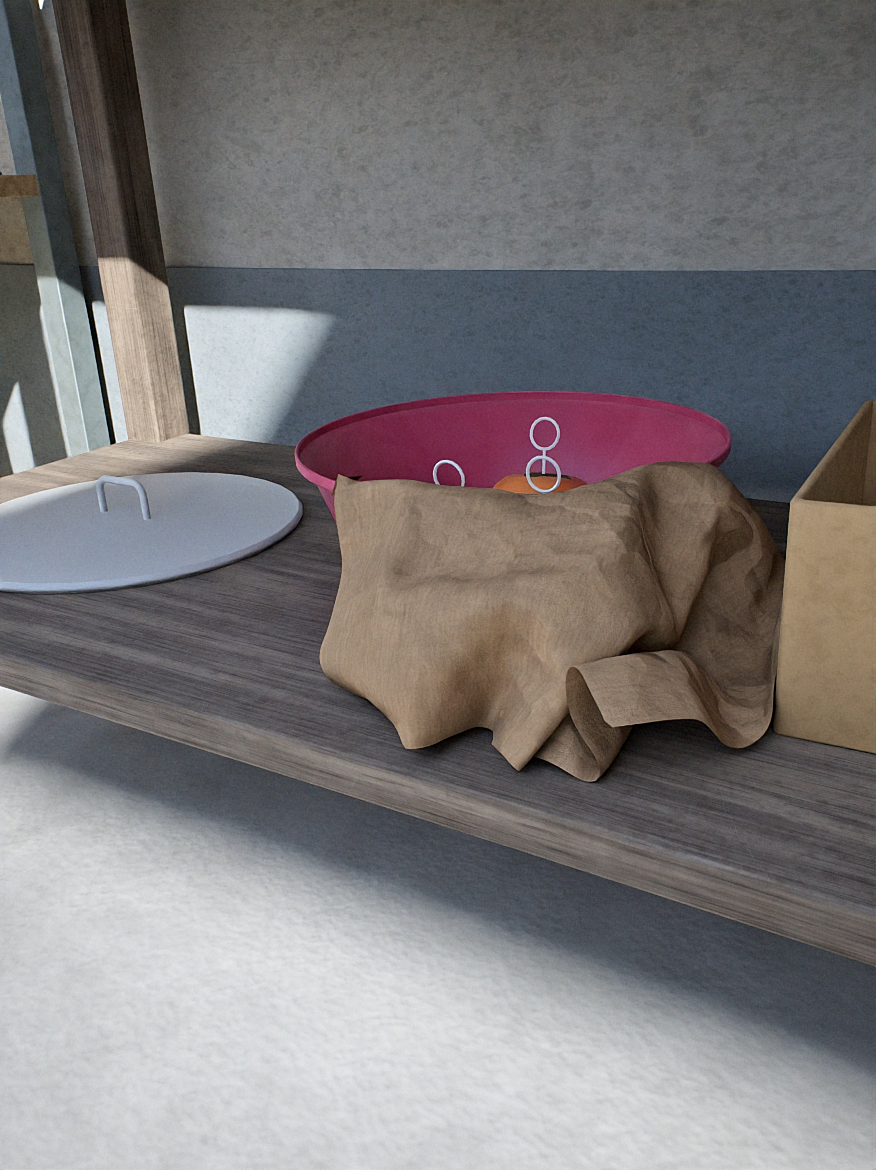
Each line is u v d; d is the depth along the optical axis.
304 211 1.055
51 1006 0.709
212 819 0.902
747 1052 0.645
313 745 0.528
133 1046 0.673
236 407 1.189
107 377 1.284
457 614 0.499
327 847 0.857
